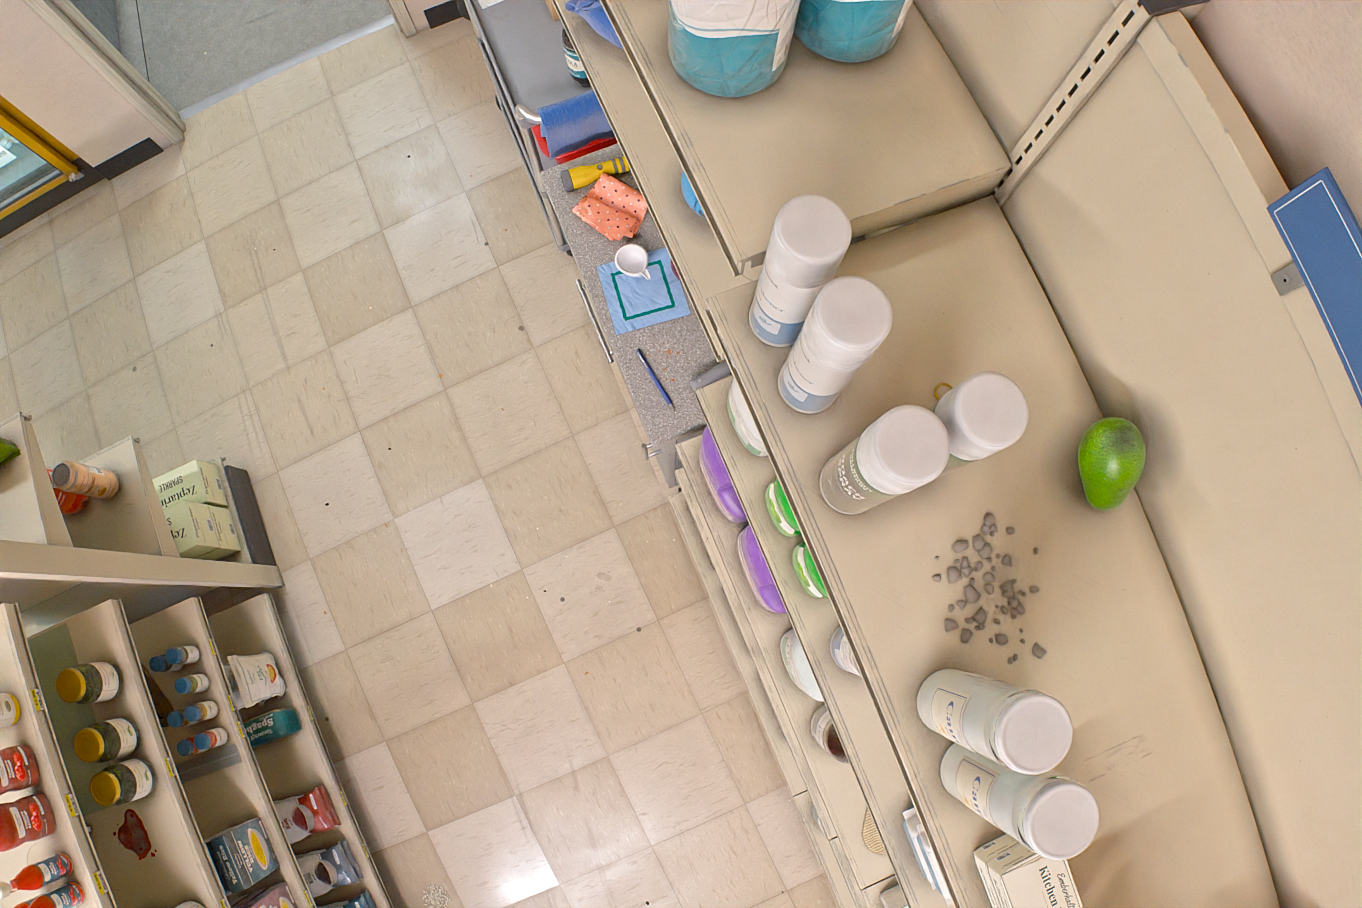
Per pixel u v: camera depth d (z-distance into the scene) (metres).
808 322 0.608
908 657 0.750
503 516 2.455
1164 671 0.746
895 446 0.565
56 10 1.875
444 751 2.356
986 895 0.717
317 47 2.694
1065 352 0.792
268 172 2.624
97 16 2.561
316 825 2.098
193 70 2.694
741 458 1.152
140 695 1.589
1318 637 0.576
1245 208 0.499
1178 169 0.553
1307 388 0.509
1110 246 0.677
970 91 0.783
